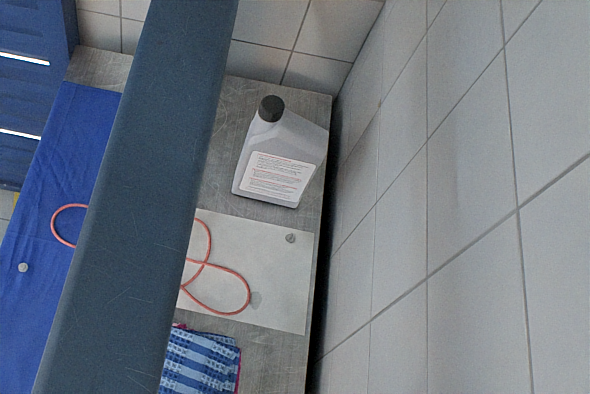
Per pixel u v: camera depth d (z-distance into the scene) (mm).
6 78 1494
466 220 602
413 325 678
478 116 624
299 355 1013
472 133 630
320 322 1097
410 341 677
